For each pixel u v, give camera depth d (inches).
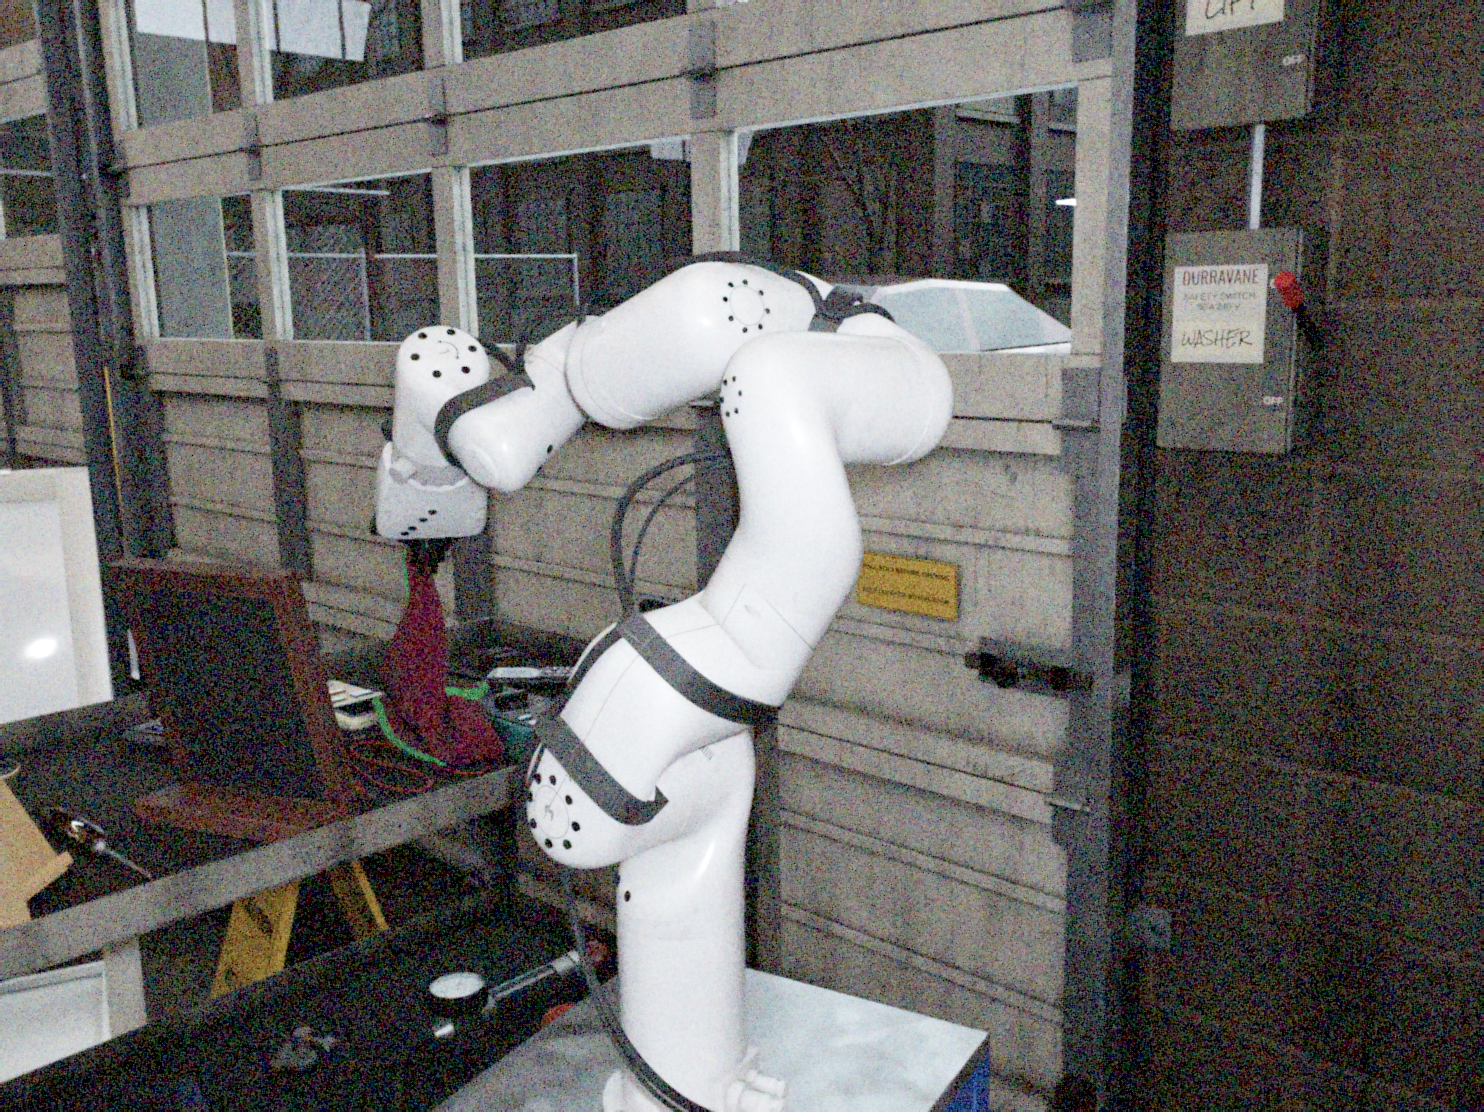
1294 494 71.36
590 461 107.21
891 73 81.33
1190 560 75.77
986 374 79.81
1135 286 72.05
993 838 85.92
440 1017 58.68
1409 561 68.04
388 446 48.73
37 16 156.13
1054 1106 84.02
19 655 63.68
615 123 97.91
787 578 33.68
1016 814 82.88
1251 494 72.90
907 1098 41.51
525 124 104.62
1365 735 70.72
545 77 102.28
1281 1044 76.52
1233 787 76.00
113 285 155.37
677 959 38.65
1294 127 68.78
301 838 42.25
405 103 114.65
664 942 38.60
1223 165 71.44
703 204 93.20
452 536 51.64
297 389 133.48
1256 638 73.87
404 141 115.54
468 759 51.95
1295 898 74.67
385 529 50.37
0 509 63.15
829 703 93.70
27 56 163.96
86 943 37.88
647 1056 39.46
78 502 64.09
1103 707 75.67
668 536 102.33
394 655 54.13
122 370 156.41
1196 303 69.65
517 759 52.26
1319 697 72.02
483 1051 59.03
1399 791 70.07
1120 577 74.48
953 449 83.70
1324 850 73.07
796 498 32.25
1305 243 66.26
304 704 44.49
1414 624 68.31
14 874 38.70
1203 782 77.18
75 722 56.30
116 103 150.34
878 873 92.90
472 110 108.79
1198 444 70.65
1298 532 71.51
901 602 87.74
